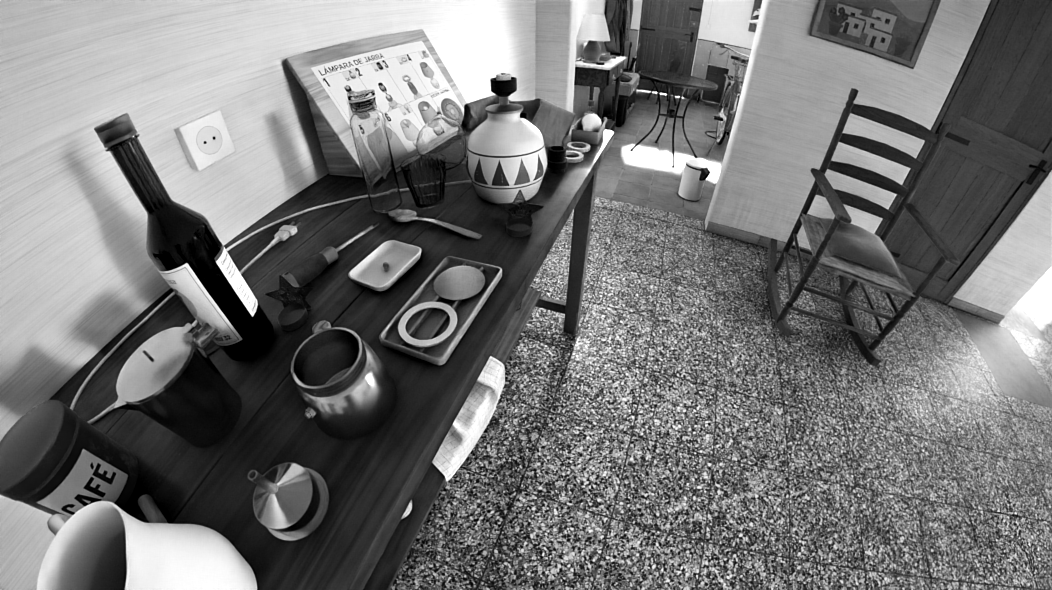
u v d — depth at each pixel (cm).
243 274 52.4
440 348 41.5
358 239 58.7
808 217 150.7
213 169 52.9
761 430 120.3
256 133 59.1
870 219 166.9
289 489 25.8
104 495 22.2
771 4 122.1
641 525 99.2
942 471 97.7
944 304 172.4
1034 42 74.0
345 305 47.0
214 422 30.2
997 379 126.5
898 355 142.9
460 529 98.6
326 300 47.7
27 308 28.1
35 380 29.7
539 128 85.6
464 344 42.4
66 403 31.6
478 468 113.2
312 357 33.8
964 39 90.3
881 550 82.6
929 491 93.3
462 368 39.9
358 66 71.3
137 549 12.9
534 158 60.8
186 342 27.5
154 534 15.1
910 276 174.7
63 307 33.0
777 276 187.1
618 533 97.8
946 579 70.5
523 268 52.5
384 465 31.5
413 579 87.0
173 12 35.3
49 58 22.9
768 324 159.6
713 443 118.1
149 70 35.9
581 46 257.9
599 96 243.4
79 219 33.1
